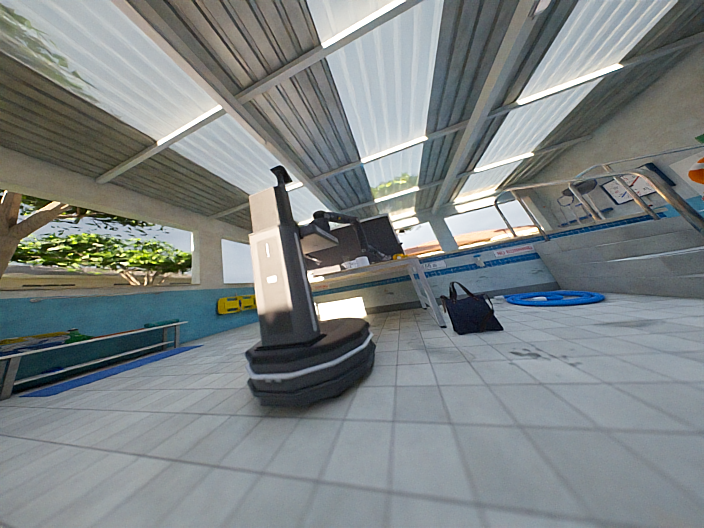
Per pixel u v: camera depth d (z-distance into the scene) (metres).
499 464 0.299
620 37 1.617
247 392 0.701
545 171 3.808
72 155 1.847
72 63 1.239
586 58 1.745
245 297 3.528
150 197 2.625
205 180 2.491
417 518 0.250
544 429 0.346
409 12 1.255
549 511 0.234
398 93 1.800
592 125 2.694
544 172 3.837
